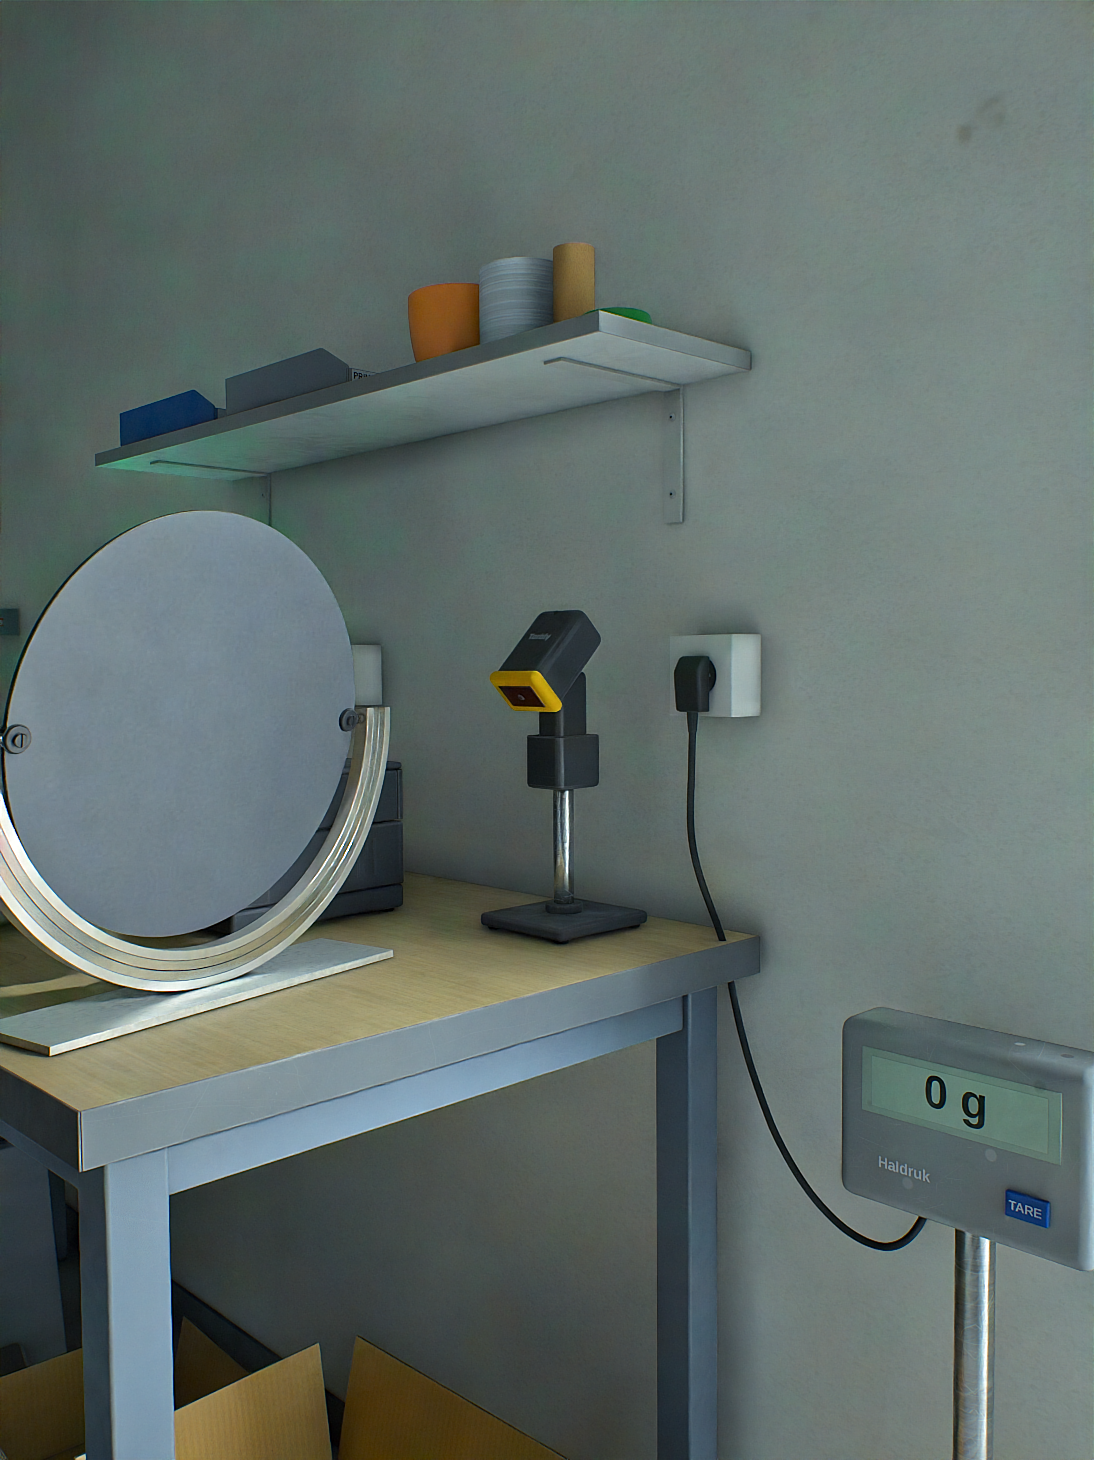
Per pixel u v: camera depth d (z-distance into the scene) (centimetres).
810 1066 123.7
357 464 172.9
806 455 121.0
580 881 145.5
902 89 112.1
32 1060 87.6
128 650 96.7
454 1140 164.2
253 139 188.0
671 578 133.7
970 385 108.7
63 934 93.2
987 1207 98.6
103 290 225.4
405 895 149.3
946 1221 101.3
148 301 213.6
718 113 126.6
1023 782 106.9
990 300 107.1
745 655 124.1
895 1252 117.8
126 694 97.3
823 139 118.1
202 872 107.1
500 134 149.6
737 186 125.4
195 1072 84.7
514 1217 156.4
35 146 243.3
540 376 126.9
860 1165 106.7
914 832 114.5
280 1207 195.9
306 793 115.5
